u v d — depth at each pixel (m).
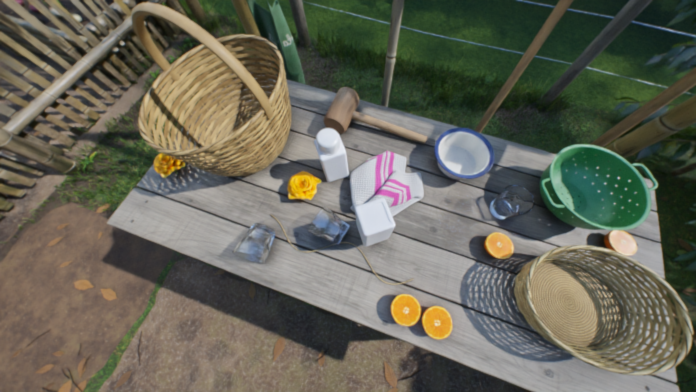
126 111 1.753
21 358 1.170
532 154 0.741
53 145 1.635
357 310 0.572
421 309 0.574
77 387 1.123
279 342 1.201
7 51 1.979
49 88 1.402
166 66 0.557
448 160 0.729
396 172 0.678
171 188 0.688
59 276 1.315
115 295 1.278
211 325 1.231
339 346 1.200
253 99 0.816
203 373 1.154
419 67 1.838
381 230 0.472
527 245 0.634
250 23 0.964
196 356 1.180
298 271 0.604
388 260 0.617
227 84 0.695
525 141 1.677
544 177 0.627
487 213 0.667
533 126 1.727
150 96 0.537
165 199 0.675
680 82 0.588
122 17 1.782
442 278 0.601
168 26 1.964
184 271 1.331
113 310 1.253
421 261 0.616
